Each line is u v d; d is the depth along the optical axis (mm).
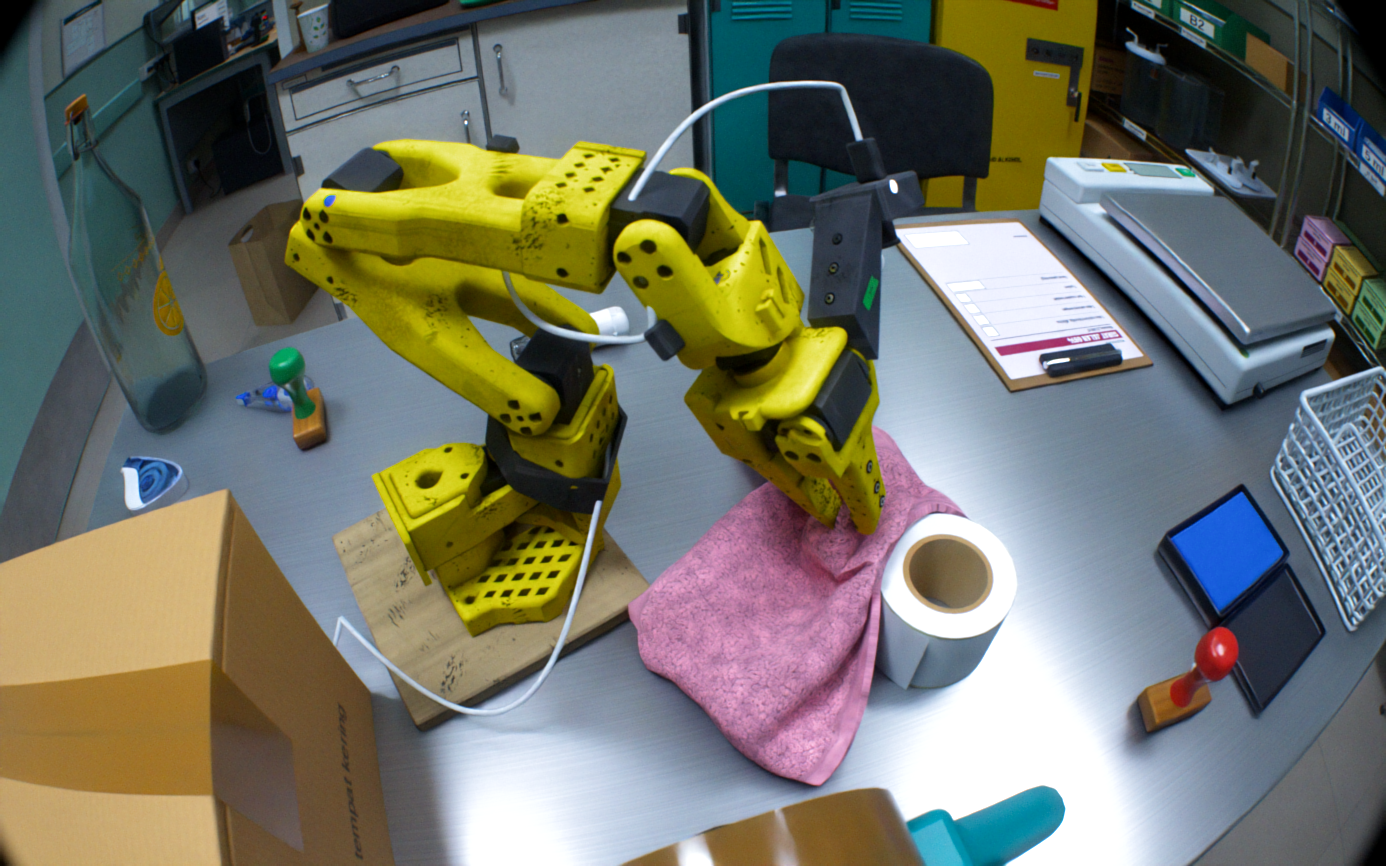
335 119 1417
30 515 1346
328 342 567
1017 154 1914
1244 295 457
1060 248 634
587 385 332
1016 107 1794
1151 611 362
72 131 301
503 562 376
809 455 275
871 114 1397
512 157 271
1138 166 630
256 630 233
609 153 258
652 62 1551
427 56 1388
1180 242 508
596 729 342
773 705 308
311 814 222
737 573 373
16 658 173
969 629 313
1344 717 951
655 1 1439
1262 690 305
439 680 348
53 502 1505
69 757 150
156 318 443
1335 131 877
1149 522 407
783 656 325
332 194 250
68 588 202
